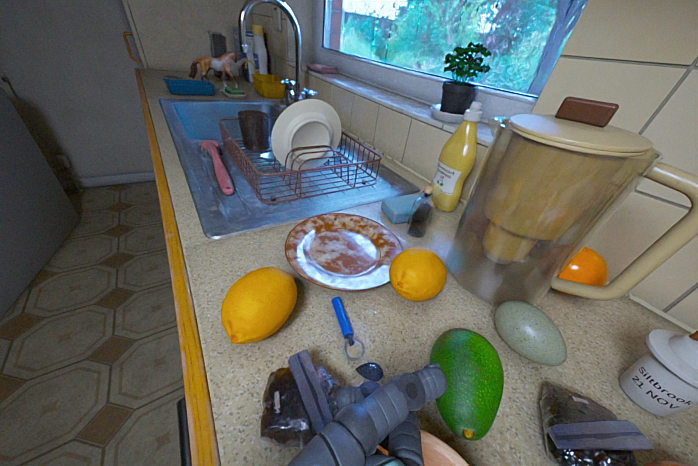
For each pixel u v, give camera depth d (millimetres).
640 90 405
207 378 289
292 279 343
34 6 1625
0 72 1684
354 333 347
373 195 651
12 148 1407
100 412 1024
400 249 467
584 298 451
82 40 1765
